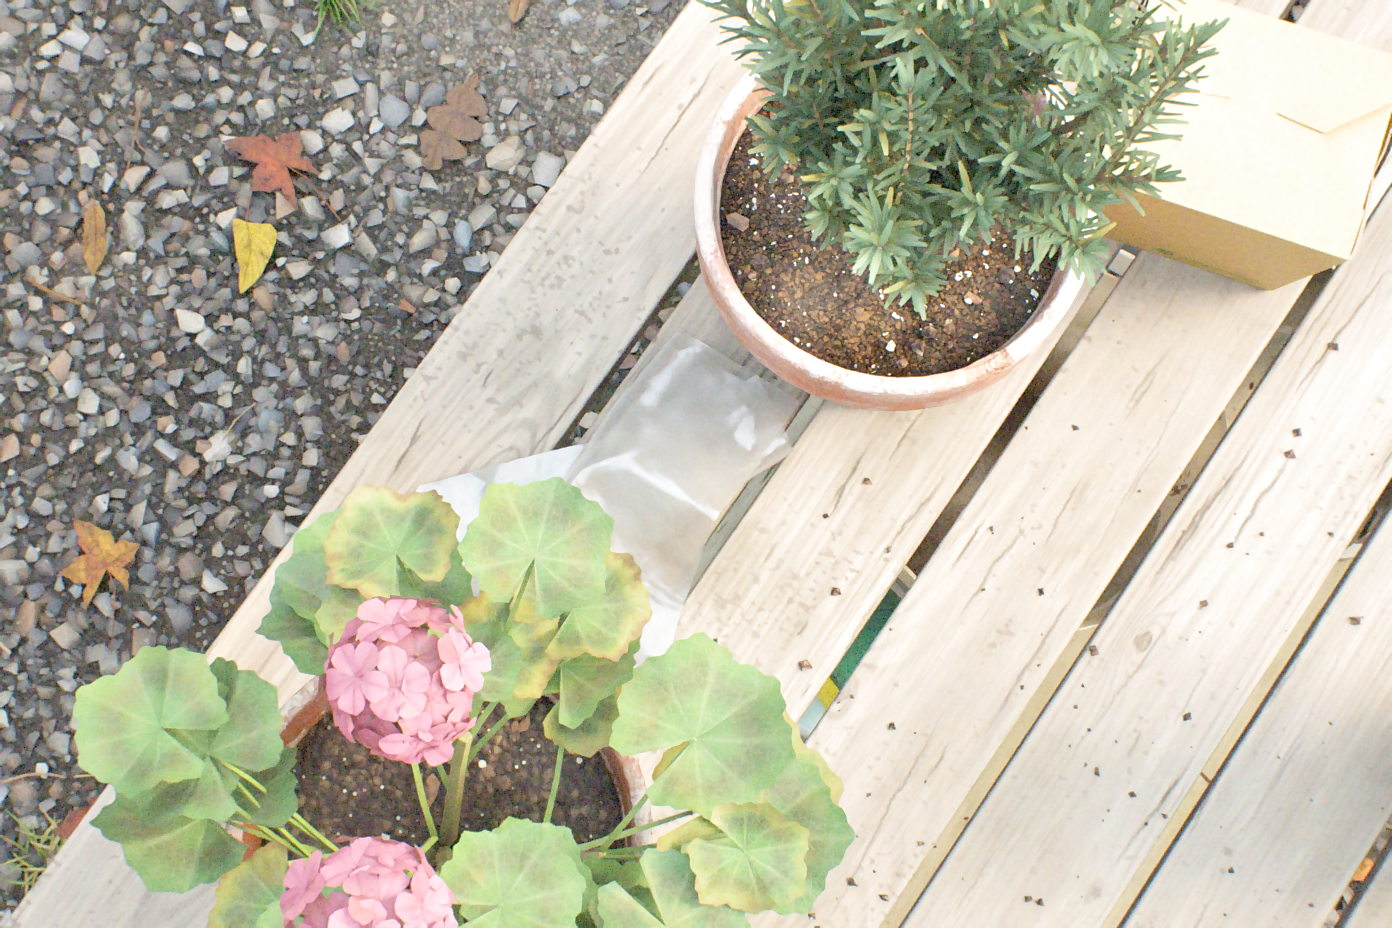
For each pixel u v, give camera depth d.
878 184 0.894
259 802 0.914
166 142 2.025
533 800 1.005
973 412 1.170
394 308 2.000
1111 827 1.133
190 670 0.886
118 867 1.115
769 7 0.876
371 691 0.797
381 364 1.995
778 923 1.120
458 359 1.167
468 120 2.028
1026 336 1.031
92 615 1.945
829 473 1.162
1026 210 0.947
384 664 0.797
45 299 1.996
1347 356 1.182
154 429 1.977
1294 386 1.178
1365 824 1.137
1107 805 1.135
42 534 1.958
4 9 2.044
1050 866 1.129
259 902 0.909
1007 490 1.163
